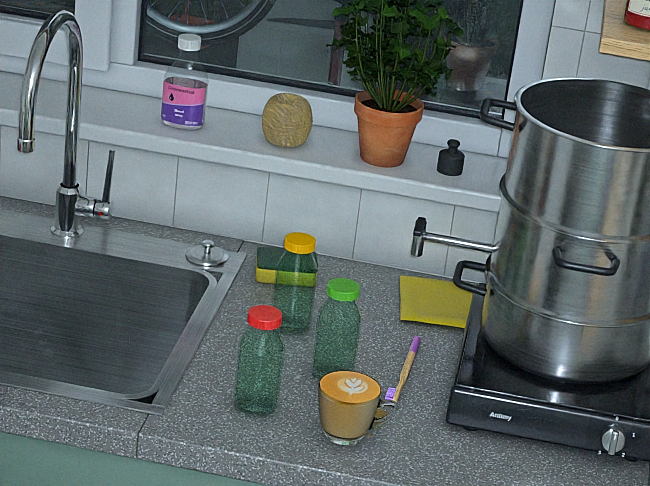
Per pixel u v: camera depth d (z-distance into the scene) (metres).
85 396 2.245
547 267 2.233
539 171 2.201
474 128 2.745
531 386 2.278
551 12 2.643
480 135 2.748
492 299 2.335
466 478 2.174
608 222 2.183
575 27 2.495
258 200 2.705
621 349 2.278
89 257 2.637
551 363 2.281
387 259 2.707
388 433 2.252
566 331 2.256
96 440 2.199
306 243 2.416
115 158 2.721
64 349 2.707
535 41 2.667
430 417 2.302
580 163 2.159
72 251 2.638
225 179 2.701
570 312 2.244
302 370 2.378
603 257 2.205
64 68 2.833
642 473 2.232
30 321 2.699
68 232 2.663
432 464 2.195
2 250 2.660
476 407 2.260
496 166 2.723
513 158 2.256
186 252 2.655
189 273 2.617
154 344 2.675
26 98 2.349
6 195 2.785
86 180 2.747
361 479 2.150
